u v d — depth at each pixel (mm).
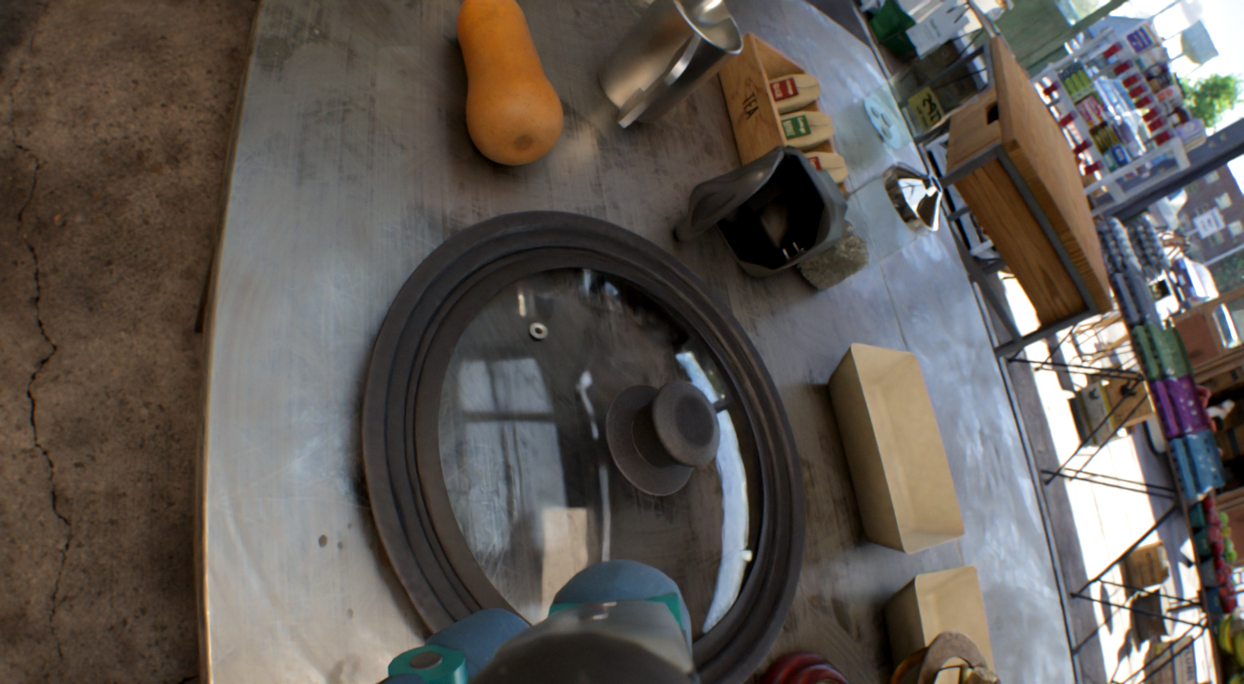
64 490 888
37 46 1056
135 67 1186
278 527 261
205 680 225
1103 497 4054
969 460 661
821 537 464
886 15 4338
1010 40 6548
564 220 400
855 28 4192
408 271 344
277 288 298
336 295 315
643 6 599
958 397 697
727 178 438
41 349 930
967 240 3854
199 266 1154
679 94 488
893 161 846
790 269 568
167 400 1042
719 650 362
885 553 506
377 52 385
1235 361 5573
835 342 569
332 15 374
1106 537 3832
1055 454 3587
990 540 633
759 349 498
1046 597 686
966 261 1480
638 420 339
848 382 504
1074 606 3073
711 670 348
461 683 104
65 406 930
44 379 920
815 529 463
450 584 284
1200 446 2730
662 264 442
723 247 519
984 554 615
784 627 410
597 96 497
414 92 391
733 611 373
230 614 237
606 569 78
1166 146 2757
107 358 998
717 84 621
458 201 380
